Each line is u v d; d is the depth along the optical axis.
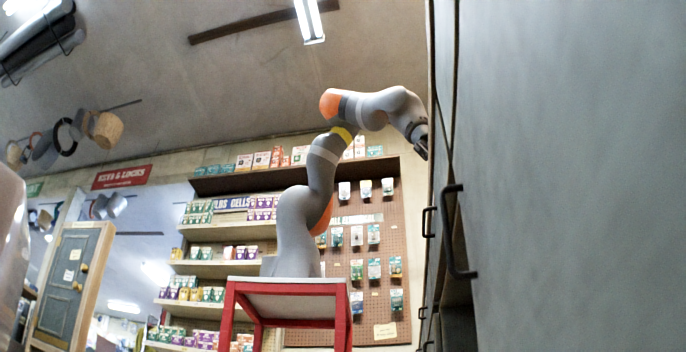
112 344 4.291
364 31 2.754
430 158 0.849
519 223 0.250
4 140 3.741
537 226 0.212
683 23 0.060
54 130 2.967
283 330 2.466
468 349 0.964
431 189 0.931
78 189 3.869
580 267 0.148
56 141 2.979
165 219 4.895
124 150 3.842
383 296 2.465
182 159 3.711
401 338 2.264
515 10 0.209
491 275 0.342
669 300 0.074
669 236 0.077
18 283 0.871
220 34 2.772
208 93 3.238
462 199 0.498
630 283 0.101
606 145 0.121
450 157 0.617
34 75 2.958
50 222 4.426
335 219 2.907
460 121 0.466
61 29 2.312
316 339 2.372
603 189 0.125
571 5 0.133
